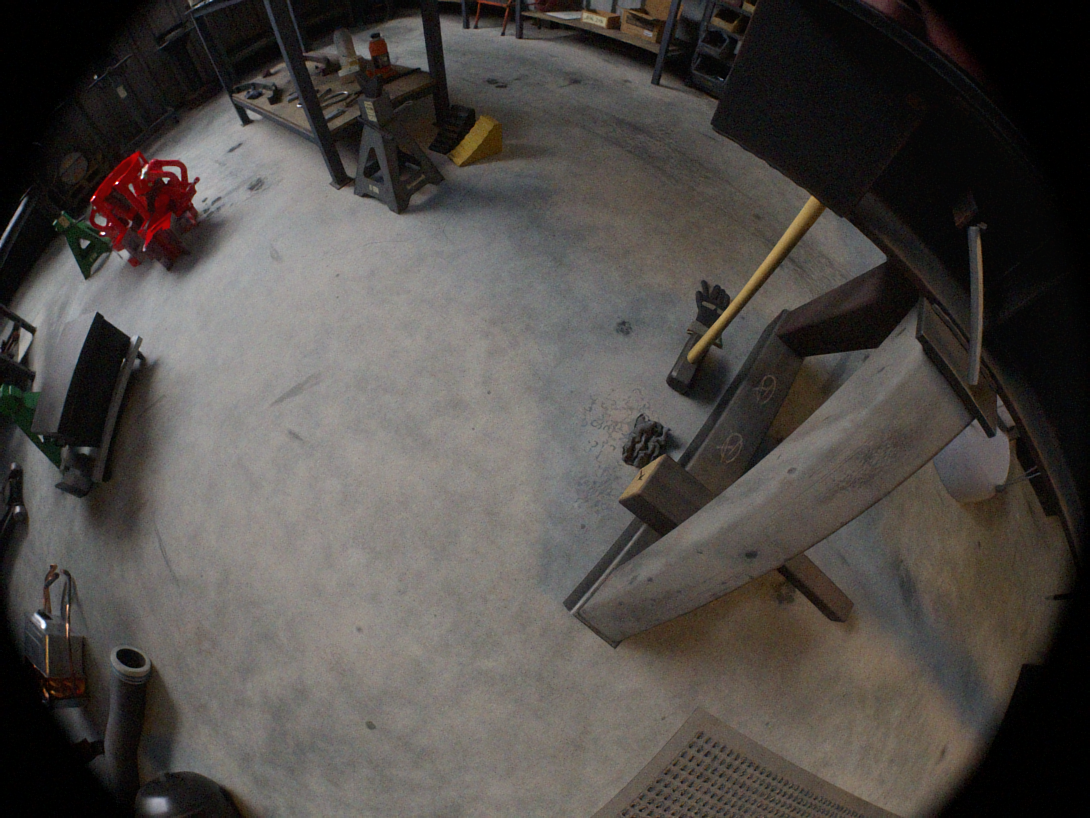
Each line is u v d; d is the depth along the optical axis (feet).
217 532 2.544
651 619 1.811
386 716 2.179
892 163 0.681
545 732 2.207
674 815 1.884
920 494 2.898
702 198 4.095
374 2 6.751
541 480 2.861
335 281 3.426
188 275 3.484
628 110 4.829
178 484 2.645
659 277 3.573
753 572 1.349
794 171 0.803
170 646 2.107
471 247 3.601
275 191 3.977
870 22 0.295
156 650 2.059
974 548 2.653
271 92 3.898
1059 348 0.451
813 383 3.268
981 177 0.456
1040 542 2.595
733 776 2.001
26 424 1.934
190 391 2.965
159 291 3.406
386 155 3.232
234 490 2.683
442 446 2.916
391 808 1.865
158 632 2.130
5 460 2.330
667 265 3.638
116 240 3.057
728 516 1.369
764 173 4.501
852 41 0.402
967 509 2.833
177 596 2.291
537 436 2.975
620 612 1.924
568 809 1.952
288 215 3.789
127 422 2.798
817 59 0.504
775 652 2.414
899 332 0.907
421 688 2.285
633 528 2.509
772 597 2.579
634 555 2.302
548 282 3.479
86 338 2.143
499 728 2.207
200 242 3.683
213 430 2.848
